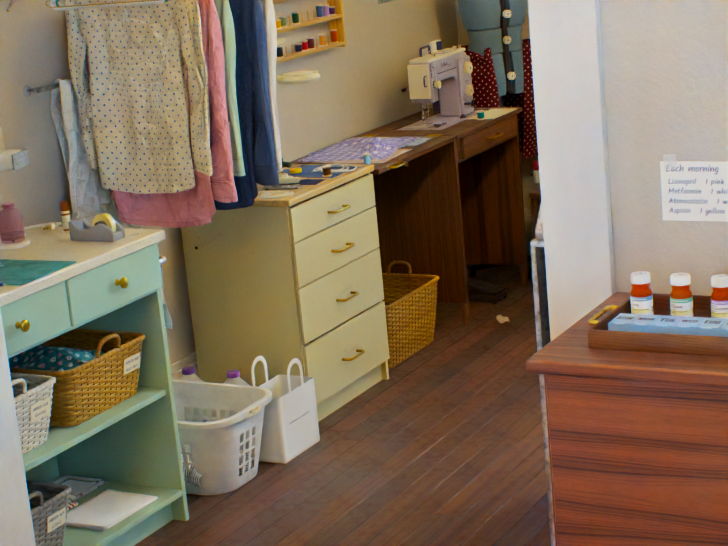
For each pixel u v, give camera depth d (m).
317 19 6.211
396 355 6.090
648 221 2.794
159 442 4.781
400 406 5.645
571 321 2.887
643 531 2.479
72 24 4.855
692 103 2.706
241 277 5.451
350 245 5.578
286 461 5.203
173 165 4.803
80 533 4.531
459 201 6.419
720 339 2.414
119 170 4.917
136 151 4.884
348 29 6.523
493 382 5.806
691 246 2.769
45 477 4.944
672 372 2.386
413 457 5.152
